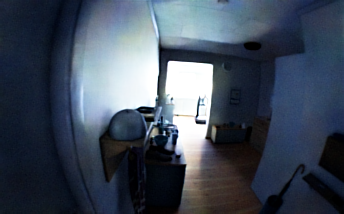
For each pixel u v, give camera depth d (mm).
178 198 1405
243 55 3198
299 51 1701
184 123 5349
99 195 446
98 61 463
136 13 872
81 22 292
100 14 403
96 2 351
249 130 3510
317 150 604
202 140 3726
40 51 228
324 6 340
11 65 142
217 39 2337
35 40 200
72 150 320
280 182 981
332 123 481
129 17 737
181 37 2470
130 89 957
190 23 1778
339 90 412
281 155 1192
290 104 1152
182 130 4526
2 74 120
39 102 249
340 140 348
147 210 1349
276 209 767
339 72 395
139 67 1195
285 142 1168
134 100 1096
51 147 288
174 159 1401
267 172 1380
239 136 3424
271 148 1417
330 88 516
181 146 1729
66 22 261
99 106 504
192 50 3458
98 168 475
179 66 6277
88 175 371
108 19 476
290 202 710
